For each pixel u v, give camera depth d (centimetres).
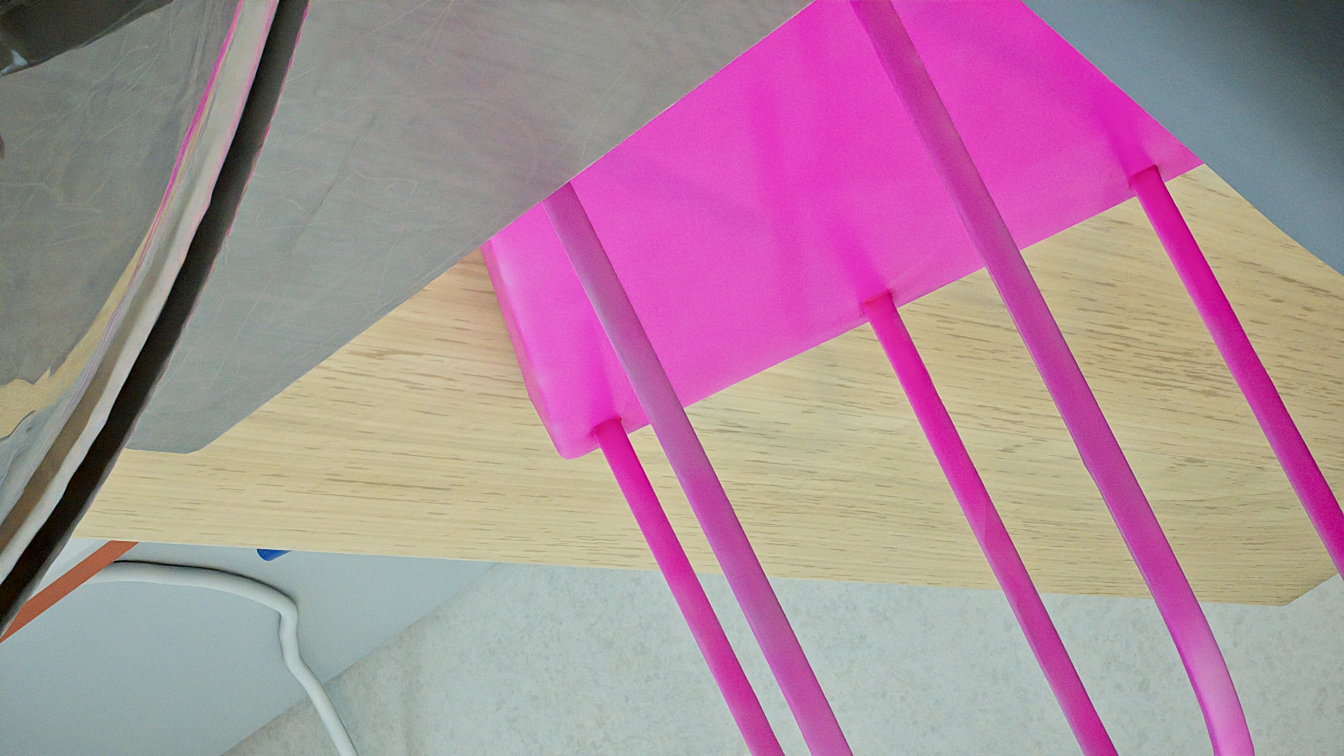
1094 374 94.4
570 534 87.4
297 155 51.8
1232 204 87.5
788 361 83.6
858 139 69.0
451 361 74.9
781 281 73.6
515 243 66.3
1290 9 11.4
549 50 52.4
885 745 133.7
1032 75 69.9
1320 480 75.4
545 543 87.2
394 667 143.8
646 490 75.9
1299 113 12.7
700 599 75.2
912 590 133.6
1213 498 110.1
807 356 83.8
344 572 134.5
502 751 141.2
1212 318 76.4
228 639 135.3
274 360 57.7
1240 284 93.2
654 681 138.4
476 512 83.3
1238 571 119.3
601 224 67.2
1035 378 92.5
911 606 133.6
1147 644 129.3
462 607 142.5
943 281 77.7
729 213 69.4
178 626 131.9
